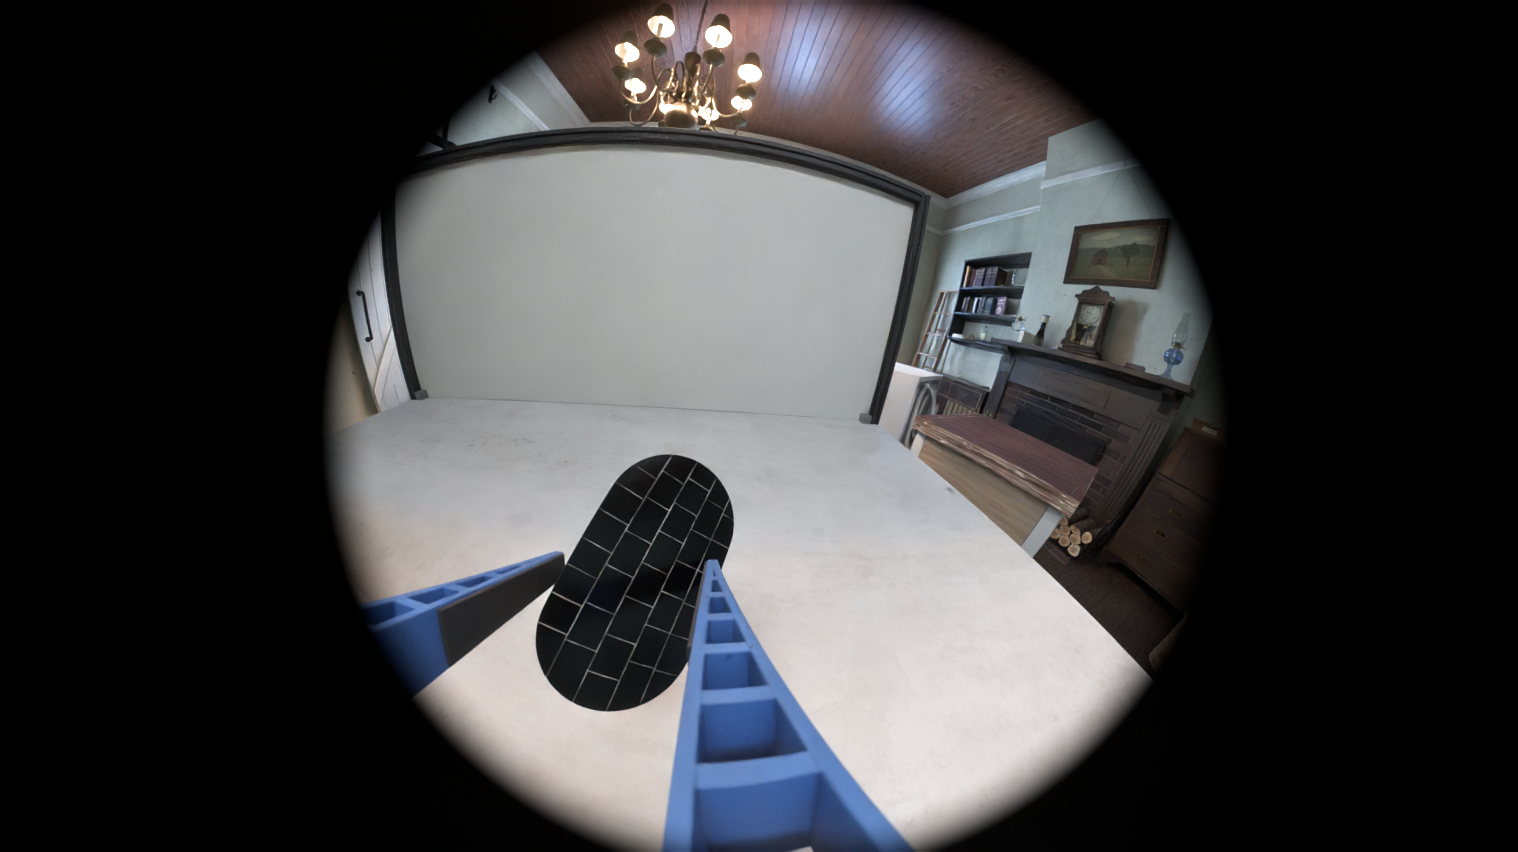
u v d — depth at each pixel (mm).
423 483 257
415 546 175
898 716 148
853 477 495
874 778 108
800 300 637
